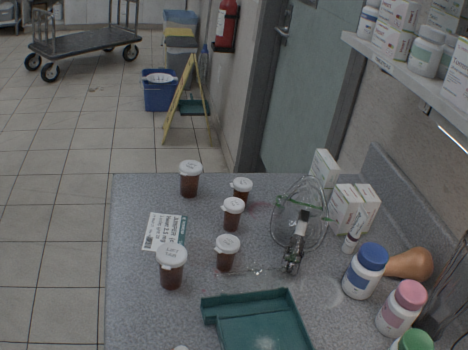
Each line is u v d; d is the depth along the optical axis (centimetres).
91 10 480.2
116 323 55.5
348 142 108.0
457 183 66.5
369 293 64.4
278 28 167.5
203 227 75.2
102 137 269.0
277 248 73.2
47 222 194.5
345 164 110.1
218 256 69.6
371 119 95.7
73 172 232.1
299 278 67.8
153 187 83.0
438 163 71.8
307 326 59.7
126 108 309.6
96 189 222.0
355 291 64.1
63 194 214.3
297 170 169.5
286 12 168.2
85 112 297.0
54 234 188.5
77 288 164.7
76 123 281.3
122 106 311.9
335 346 57.0
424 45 50.1
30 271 167.0
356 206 73.9
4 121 273.4
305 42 155.3
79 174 231.3
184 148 270.4
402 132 83.3
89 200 213.4
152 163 250.5
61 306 155.5
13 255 172.5
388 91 87.5
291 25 169.1
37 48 336.3
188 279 64.5
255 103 204.1
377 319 60.4
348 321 61.2
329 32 133.8
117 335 53.8
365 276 61.5
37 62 359.2
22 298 154.3
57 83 339.4
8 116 280.3
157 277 63.9
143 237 70.8
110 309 57.3
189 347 54.2
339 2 124.2
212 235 73.8
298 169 168.4
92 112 298.1
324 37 138.0
